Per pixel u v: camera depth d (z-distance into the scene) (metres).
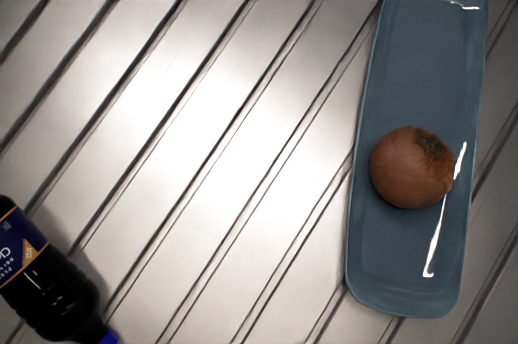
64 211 0.488
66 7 0.521
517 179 0.509
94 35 0.517
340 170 0.517
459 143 0.504
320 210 0.509
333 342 0.478
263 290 0.484
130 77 0.524
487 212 0.503
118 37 0.518
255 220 0.493
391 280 0.482
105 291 0.478
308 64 0.521
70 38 0.516
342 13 0.531
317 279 0.487
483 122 0.518
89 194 0.492
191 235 0.489
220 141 0.514
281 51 0.535
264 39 0.523
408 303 0.463
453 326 0.484
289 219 0.495
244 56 0.520
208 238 0.489
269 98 0.513
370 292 0.465
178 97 0.511
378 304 0.457
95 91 0.508
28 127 0.500
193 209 0.493
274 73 0.519
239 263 0.486
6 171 0.492
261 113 0.511
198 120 0.507
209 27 0.523
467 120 0.506
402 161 0.437
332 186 0.514
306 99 0.515
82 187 0.492
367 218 0.493
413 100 0.515
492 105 0.521
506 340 0.484
